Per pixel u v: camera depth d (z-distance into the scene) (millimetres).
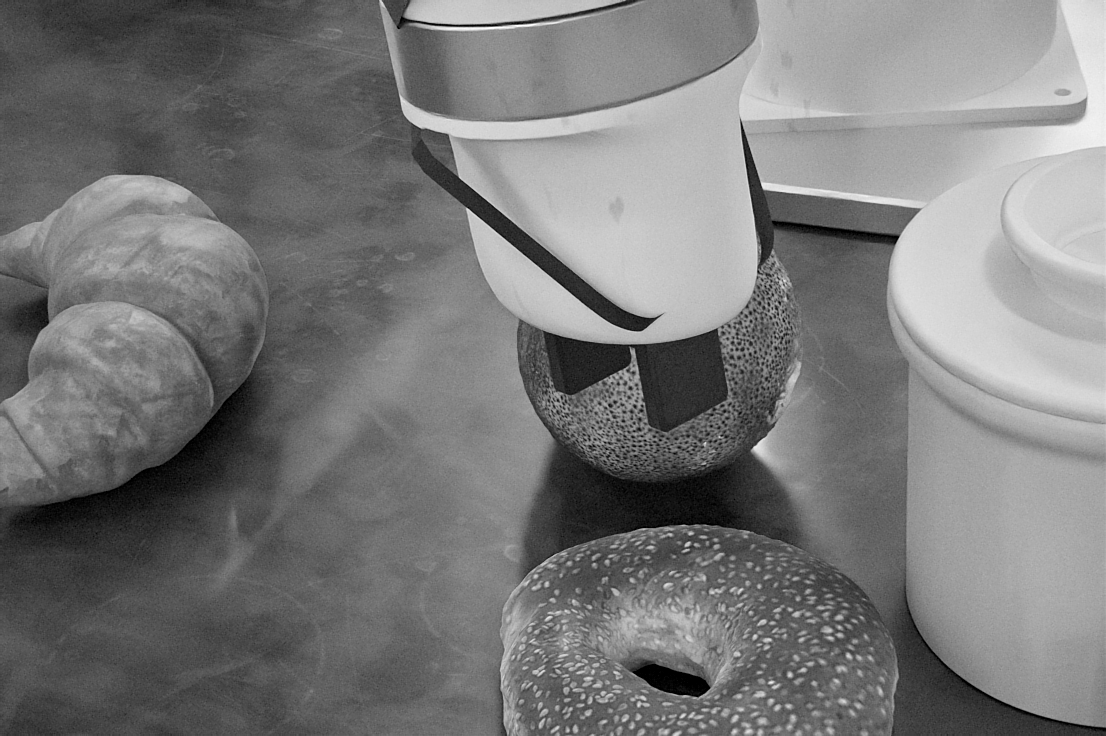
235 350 695
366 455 694
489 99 496
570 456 687
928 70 783
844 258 758
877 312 733
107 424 671
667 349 537
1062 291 557
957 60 784
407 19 504
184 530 673
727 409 626
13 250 762
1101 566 558
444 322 746
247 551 663
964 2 773
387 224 794
